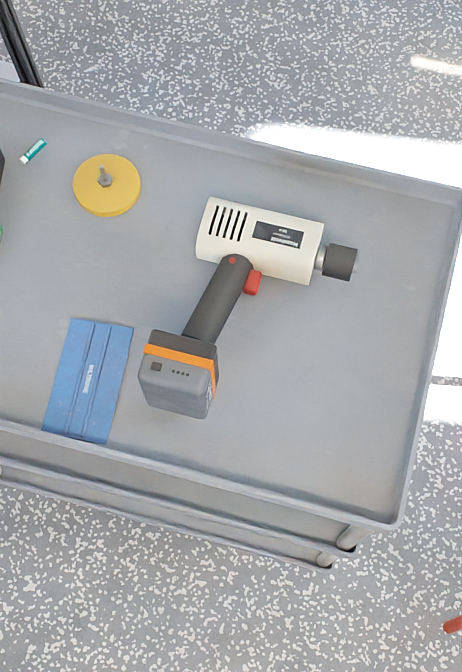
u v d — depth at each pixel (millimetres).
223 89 2207
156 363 921
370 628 1774
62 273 1093
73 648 1762
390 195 1129
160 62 2234
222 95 2201
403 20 2275
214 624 1776
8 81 1152
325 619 1779
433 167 2131
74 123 1166
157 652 1759
